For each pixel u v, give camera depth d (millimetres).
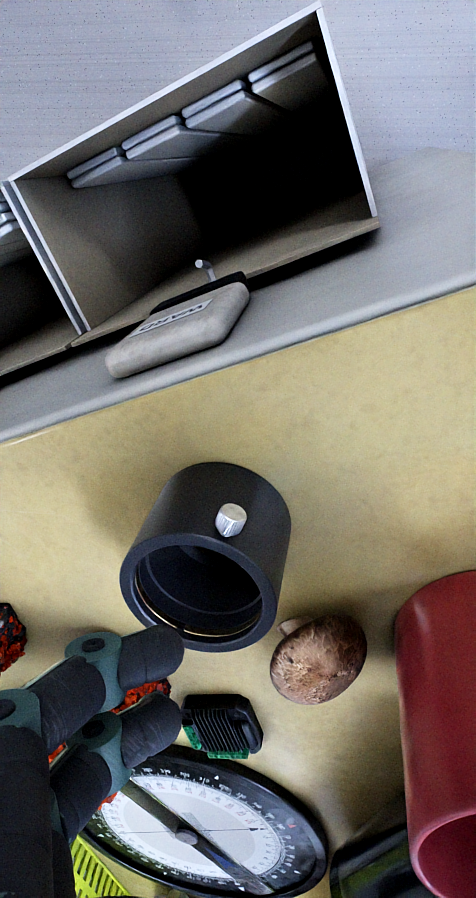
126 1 887
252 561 189
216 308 231
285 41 288
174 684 318
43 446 246
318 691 241
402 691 218
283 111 485
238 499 209
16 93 992
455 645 204
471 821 214
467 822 213
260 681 300
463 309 179
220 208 739
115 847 439
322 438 214
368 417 205
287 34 276
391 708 289
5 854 67
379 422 206
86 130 1000
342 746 315
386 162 928
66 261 357
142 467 240
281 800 344
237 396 212
